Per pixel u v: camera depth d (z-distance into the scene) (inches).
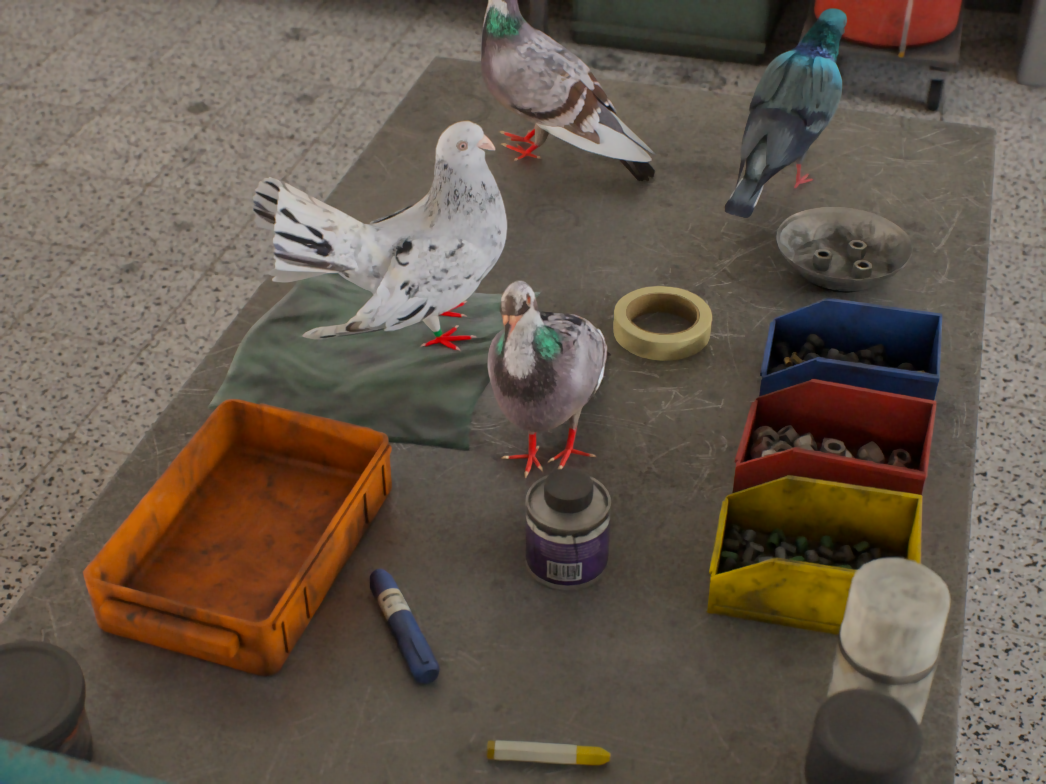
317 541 50.37
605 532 48.06
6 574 95.16
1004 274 122.89
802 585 46.18
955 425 55.62
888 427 53.22
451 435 55.09
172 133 142.63
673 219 67.44
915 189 69.57
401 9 165.86
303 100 148.14
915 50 143.75
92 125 143.95
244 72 153.19
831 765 33.44
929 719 44.50
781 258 64.83
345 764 43.20
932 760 43.29
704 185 69.89
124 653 46.62
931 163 71.55
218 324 117.27
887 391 54.18
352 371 58.27
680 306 61.01
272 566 49.42
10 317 118.07
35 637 47.16
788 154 66.01
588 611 48.04
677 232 66.55
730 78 151.98
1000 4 164.44
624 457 54.16
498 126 74.61
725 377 57.99
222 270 123.48
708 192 69.37
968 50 157.24
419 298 56.70
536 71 68.35
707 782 42.68
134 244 126.72
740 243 65.81
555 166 71.35
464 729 44.21
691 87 150.36
